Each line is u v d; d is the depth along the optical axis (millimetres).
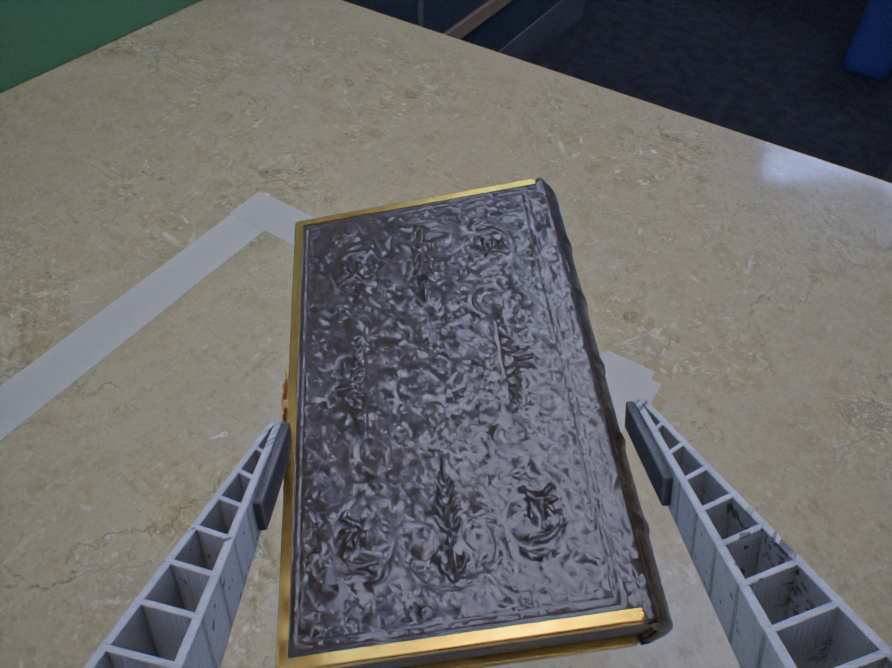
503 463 165
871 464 490
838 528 456
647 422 165
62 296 565
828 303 595
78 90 771
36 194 649
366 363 187
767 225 662
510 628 143
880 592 429
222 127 735
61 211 635
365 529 160
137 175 674
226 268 594
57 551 425
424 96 792
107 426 485
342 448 173
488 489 161
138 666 108
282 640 148
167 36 861
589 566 148
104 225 624
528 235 204
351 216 220
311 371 188
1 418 486
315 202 658
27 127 720
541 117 772
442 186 682
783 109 2358
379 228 215
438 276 201
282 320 557
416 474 166
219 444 479
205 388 510
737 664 397
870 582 433
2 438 476
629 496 158
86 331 541
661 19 2780
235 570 133
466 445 169
